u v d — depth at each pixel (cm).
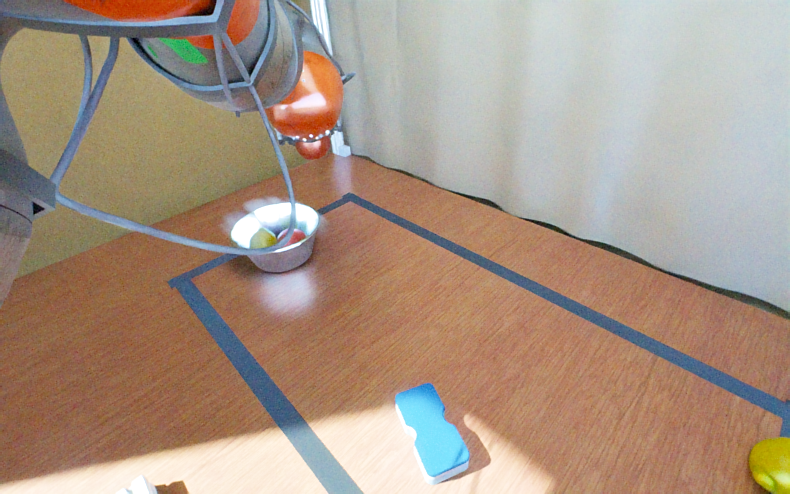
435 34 105.0
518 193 108.7
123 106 109.2
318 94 50.8
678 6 68.7
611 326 77.1
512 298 85.2
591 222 98.4
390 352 75.1
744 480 53.4
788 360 68.4
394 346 76.3
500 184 114.3
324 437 62.0
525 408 64.0
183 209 133.0
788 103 64.0
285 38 37.7
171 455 61.1
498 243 102.4
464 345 75.4
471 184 122.6
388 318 82.6
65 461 61.3
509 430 61.1
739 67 65.6
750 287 80.8
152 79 111.6
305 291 91.3
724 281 83.1
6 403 70.9
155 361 76.8
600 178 91.4
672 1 68.8
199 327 83.7
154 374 74.2
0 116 18.5
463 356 73.3
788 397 62.8
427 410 61.0
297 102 50.2
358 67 136.5
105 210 116.2
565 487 54.0
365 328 80.6
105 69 23.9
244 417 65.7
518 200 109.8
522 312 81.6
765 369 67.2
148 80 111.0
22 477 59.7
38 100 96.1
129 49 105.1
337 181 139.5
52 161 102.7
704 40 67.7
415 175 143.5
